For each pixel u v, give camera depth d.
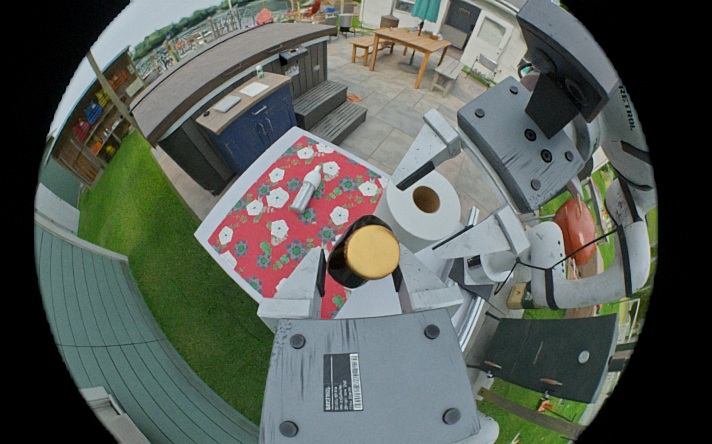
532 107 0.052
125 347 0.477
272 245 0.485
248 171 0.560
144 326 0.841
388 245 0.100
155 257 1.249
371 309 0.446
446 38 3.941
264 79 0.966
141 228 1.331
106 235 1.215
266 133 1.177
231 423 0.705
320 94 1.480
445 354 0.051
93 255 0.607
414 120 1.956
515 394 0.902
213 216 0.502
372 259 0.099
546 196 0.058
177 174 1.571
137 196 1.454
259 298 0.437
